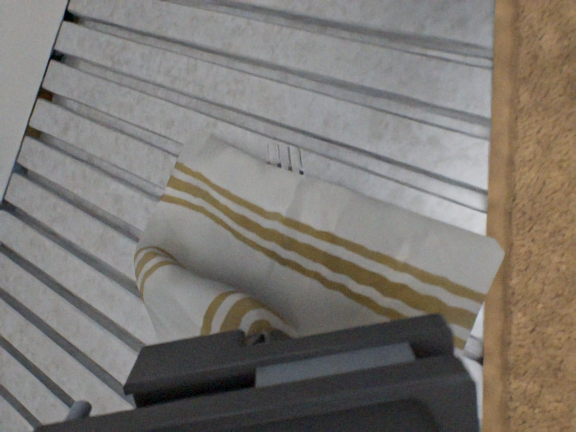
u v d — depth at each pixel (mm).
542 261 188
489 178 200
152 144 312
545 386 183
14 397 346
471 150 208
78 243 318
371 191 227
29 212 346
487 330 194
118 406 288
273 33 262
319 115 244
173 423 95
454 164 211
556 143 189
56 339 327
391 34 235
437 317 114
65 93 340
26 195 349
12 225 353
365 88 235
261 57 264
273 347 115
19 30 326
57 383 315
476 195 216
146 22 309
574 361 180
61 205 330
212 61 295
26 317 340
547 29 195
